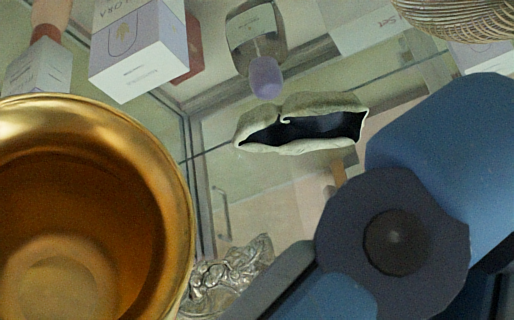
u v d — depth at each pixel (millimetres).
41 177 216
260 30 370
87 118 164
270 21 371
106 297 234
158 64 297
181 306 334
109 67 290
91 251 241
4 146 155
